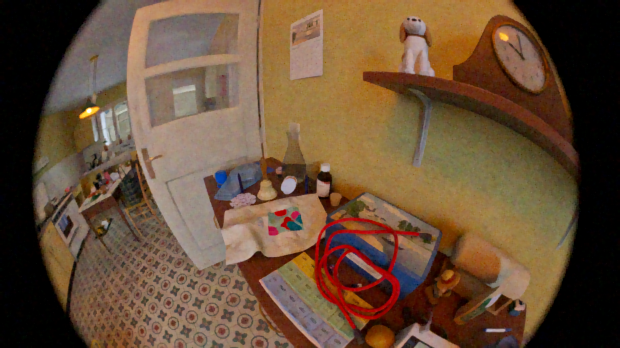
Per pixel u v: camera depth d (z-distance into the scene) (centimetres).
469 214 26.7
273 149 99.0
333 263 36.3
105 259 71.0
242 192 63.7
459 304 18.5
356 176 55.6
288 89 68.7
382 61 33.1
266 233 44.1
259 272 33.6
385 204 40.4
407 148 37.8
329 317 22.6
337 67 45.0
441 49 19.3
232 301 91.1
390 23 24.8
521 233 11.9
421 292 25.4
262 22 63.2
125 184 98.0
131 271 80.7
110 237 102.4
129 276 74.6
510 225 15.6
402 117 35.9
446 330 14.5
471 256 19.3
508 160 15.2
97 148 142.9
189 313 72.3
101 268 57.3
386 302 23.1
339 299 25.8
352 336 18.7
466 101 13.6
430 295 23.2
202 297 88.0
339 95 49.2
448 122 26.4
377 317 21.1
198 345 51.9
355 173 55.6
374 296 27.4
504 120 10.5
